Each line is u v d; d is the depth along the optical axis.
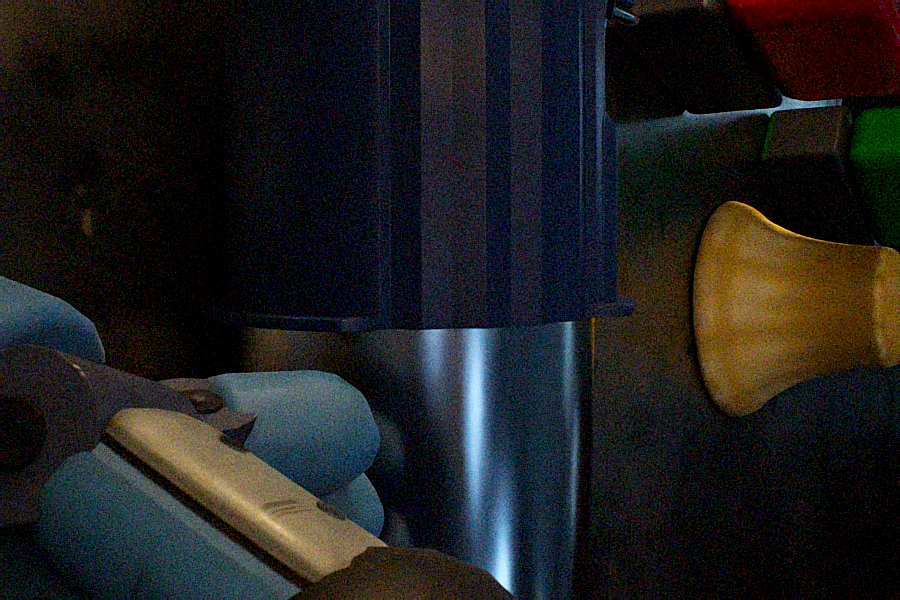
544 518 0.149
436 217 0.138
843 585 0.508
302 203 0.141
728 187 0.374
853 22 0.269
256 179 0.146
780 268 0.343
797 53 0.290
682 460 0.333
